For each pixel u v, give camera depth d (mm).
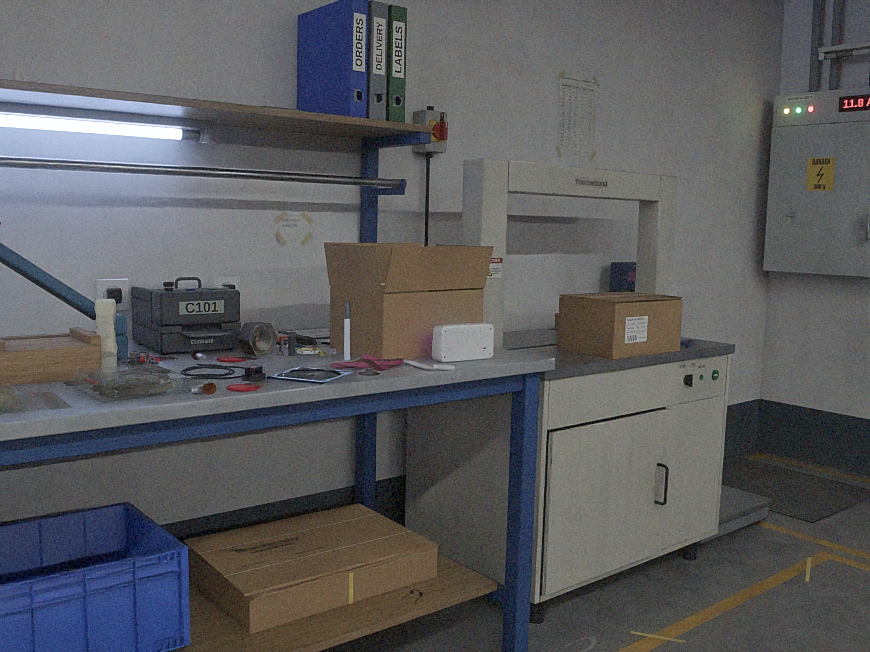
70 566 1922
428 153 2695
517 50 2948
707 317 3878
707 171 3756
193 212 2264
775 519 3234
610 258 3389
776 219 3921
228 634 1835
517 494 2072
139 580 1679
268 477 2500
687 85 3596
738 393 4126
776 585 2620
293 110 2079
